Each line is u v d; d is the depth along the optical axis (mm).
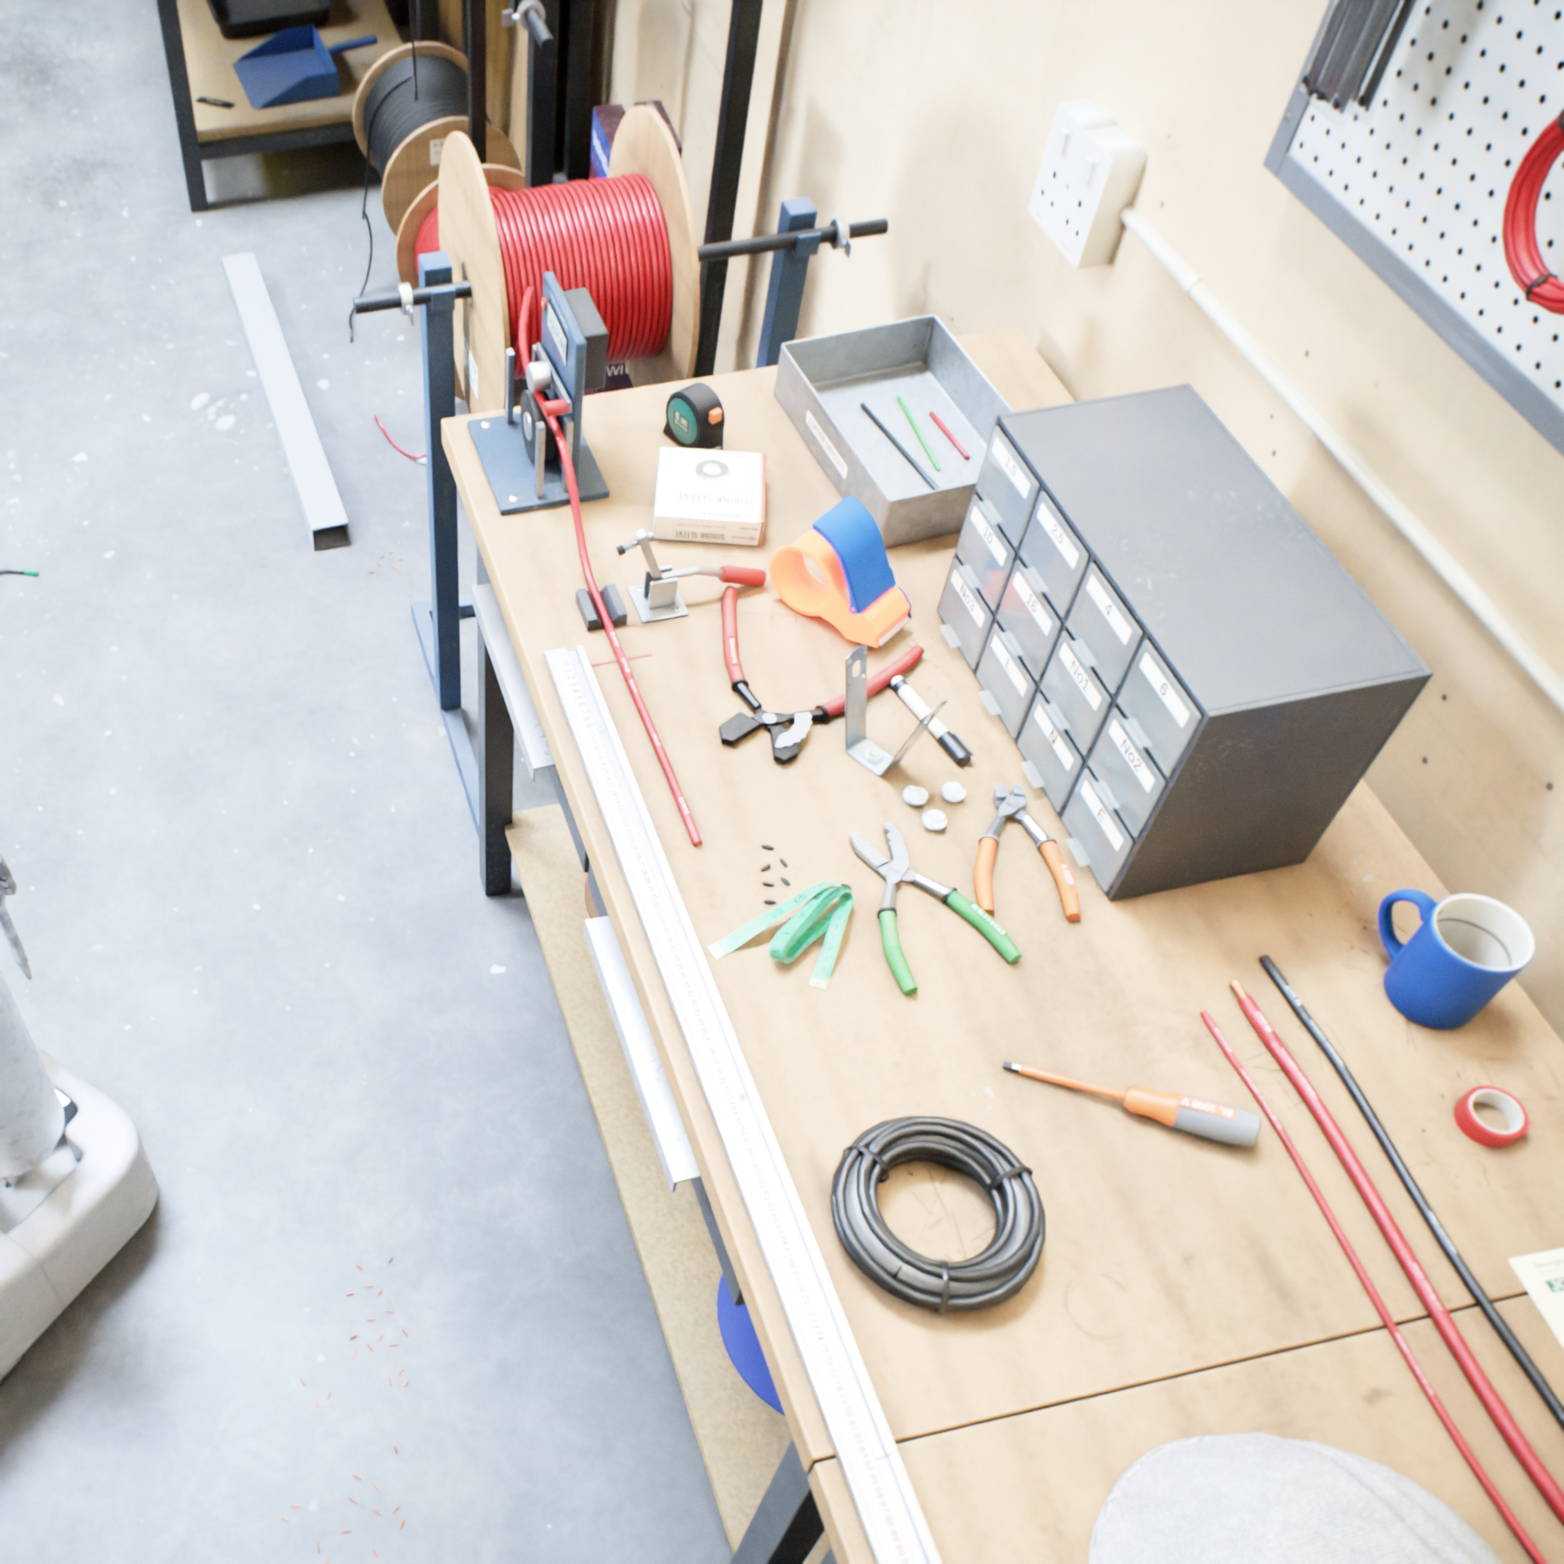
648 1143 2108
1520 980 1410
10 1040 1817
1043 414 1468
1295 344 1538
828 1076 1339
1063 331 1928
